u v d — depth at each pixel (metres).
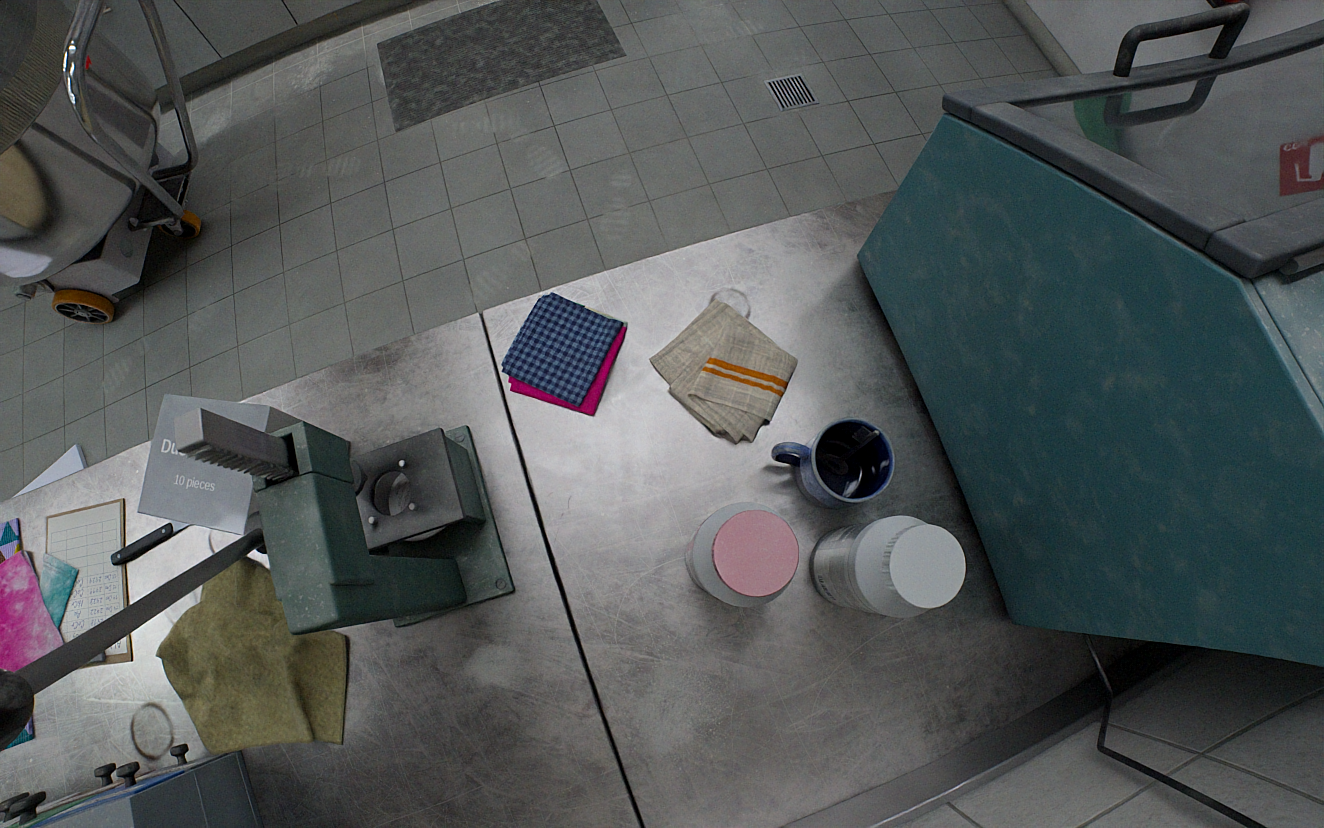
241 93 1.928
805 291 0.742
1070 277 0.403
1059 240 0.401
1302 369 0.258
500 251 1.733
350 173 1.813
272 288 1.714
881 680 0.631
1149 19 1.521
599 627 0.647
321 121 1.874
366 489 0.578
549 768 0.610
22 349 1.679
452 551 0.655
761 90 1.882
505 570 0.650
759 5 1.990
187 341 1.675
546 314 0.721
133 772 0.494
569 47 1.929
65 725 0.604
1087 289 0.390
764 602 0.493
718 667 0.636
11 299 1.729
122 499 0.674
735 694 0.629
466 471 0.646
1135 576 0.416
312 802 0.593
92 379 1.648
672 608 0.652
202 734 0.595
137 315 1.702
